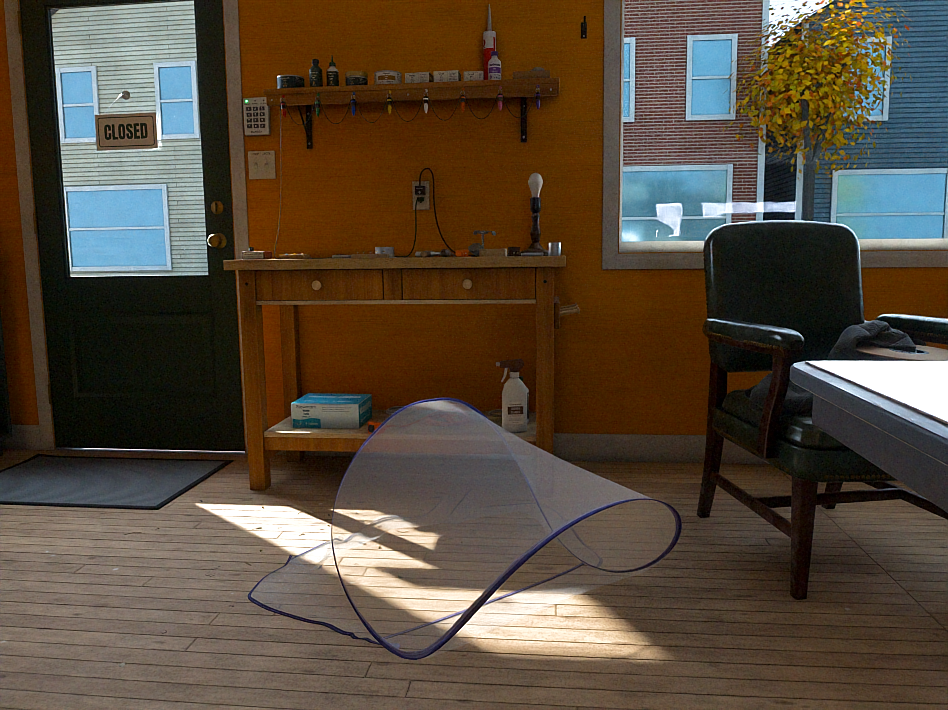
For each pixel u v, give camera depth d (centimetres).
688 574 195.5
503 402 262.2
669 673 149.2
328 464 303.9
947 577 190.6
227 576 197.5
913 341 197.7
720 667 151.1
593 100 286.3
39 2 305.1
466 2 286.6
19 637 165.6
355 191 301.1
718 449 227.6
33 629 169.2
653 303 294.0
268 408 317.6
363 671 151.4
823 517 235.8
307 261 254.0
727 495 258.9
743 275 219.8
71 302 321.2
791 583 181.6
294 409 274.2
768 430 184.6
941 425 50.1
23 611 178.1
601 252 293.6
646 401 299.4
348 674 150.3
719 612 174.5
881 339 193.3
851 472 173.6
